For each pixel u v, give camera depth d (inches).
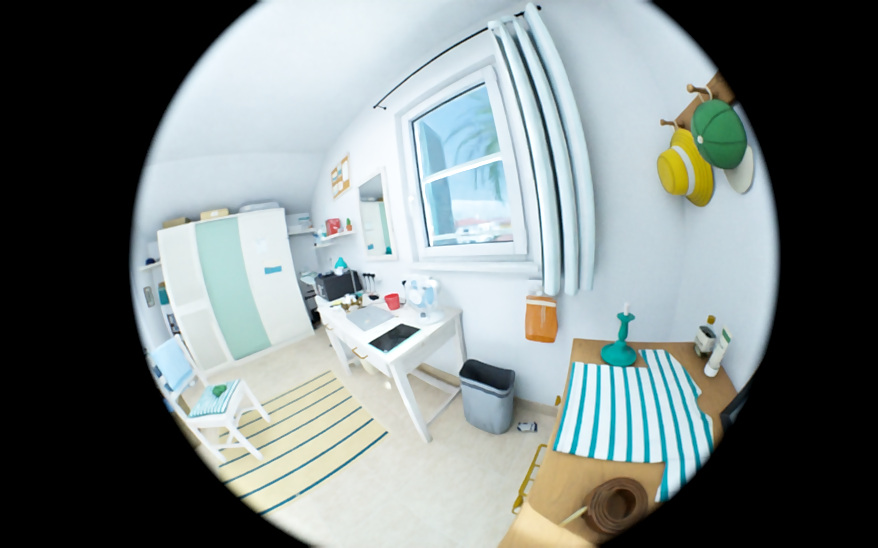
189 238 35.86
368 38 23.54
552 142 20.25
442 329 39.07
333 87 36.19
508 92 26.22
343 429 34.40
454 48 28.36
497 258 38.15
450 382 53.16
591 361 14.82
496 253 37.11
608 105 17.94
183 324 29.99
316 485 16.55
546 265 24.05
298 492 13.07
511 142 30.14
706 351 7.38
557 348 31.78
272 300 72.73
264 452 18.99
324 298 62.29
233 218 56.10
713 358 5.85
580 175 19.96
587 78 18.03
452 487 21.00
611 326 25.09
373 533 9.55
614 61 14.10
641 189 18.90
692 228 13.76
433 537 10.29
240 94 20.05
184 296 32.64
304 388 47.96
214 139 26.72
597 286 25.86
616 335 24.64
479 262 39.98
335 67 29.09
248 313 61.68
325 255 98.15
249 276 63.16
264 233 70.13
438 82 33.31
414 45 29.11
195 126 16.32
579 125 17.78
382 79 39.53
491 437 32.47
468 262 41.65
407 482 22.04
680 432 3.93
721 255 8.25
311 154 70.46
